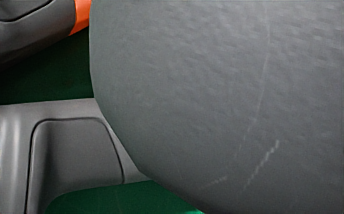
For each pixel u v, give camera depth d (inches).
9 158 3.63
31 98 4.69
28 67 4.74
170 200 5.03
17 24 3.90
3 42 3.85
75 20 4.27
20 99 4.65
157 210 4.96
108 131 4.03
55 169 3.83
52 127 3.82
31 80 4.73
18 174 3.60
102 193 4.77
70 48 4.94
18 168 3.61
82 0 4.19
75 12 4.21
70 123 3.91
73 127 3.91
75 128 3.91
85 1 4.21
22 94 4.67
